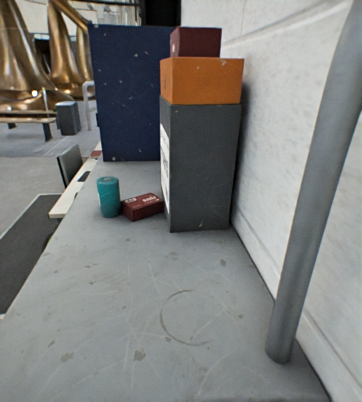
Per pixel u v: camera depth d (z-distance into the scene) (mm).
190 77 306
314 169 155
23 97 8686
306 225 168
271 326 217
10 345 235
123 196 501
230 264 329
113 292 286
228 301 277
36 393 204
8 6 8577
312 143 155
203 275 311
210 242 370
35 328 248
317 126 150
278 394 204
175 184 358
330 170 151
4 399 204
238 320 257
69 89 13505
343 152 147
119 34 576
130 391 201
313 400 205
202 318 258
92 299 277
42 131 7128
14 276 2171
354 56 129
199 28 297
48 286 294
